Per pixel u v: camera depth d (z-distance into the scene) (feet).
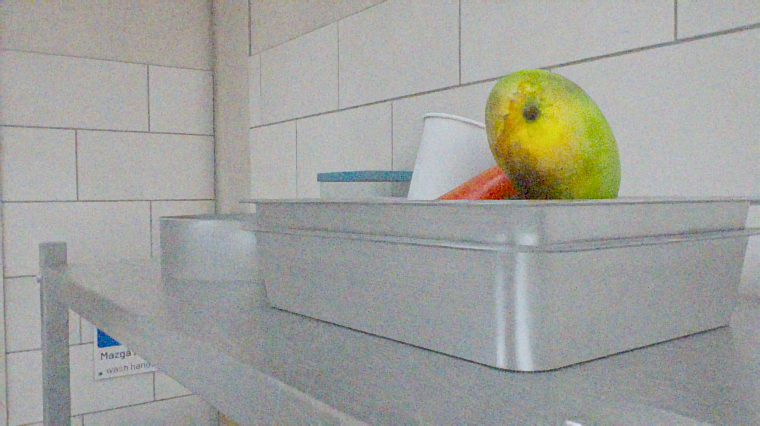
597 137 1.059
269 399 1.081
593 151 1.055
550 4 2.451
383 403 0.945
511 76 1.077
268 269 1.735
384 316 1.357
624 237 1.191
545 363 1.103
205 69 5.098
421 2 3.057
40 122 4.446
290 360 1.195
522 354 1.095
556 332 1.099
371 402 0.950
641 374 1.087
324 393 0.995
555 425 0.851
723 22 1.937
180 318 1.611
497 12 2.669
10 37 4.343
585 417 0.586
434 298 1.223
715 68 1.960
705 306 1.394
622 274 1.189
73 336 4.598
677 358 1.190
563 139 1.017
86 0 4.601
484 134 1.692
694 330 1.387
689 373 1.091
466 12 2.816
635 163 2.183
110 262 2.988
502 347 1.108
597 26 2.288
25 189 4.405
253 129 4.567
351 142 3.568
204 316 1.636
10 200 4.356
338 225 1.456
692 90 2.019
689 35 2.021
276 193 4.309
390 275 1.319
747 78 1.886
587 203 1.043
